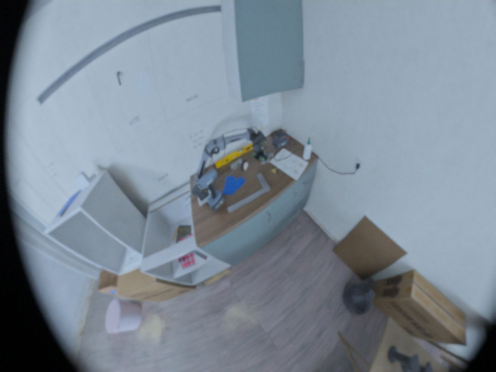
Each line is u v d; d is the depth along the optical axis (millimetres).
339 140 775
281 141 1127
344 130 713
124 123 331
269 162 986
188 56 554
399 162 364
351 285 506
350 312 359
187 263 542
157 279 278
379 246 477
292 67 765
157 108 517
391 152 411
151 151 553
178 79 568
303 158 994
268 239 1037
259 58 590
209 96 780
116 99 243
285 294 688
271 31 556
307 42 723
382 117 432
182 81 594
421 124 212
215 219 589
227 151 1068
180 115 668
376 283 427
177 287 412
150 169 570
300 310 532
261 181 815
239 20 426
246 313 526
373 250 522
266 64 634
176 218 816
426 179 194
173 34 412
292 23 607
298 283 765
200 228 525
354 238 721
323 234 1163
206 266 767
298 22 629
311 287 702
